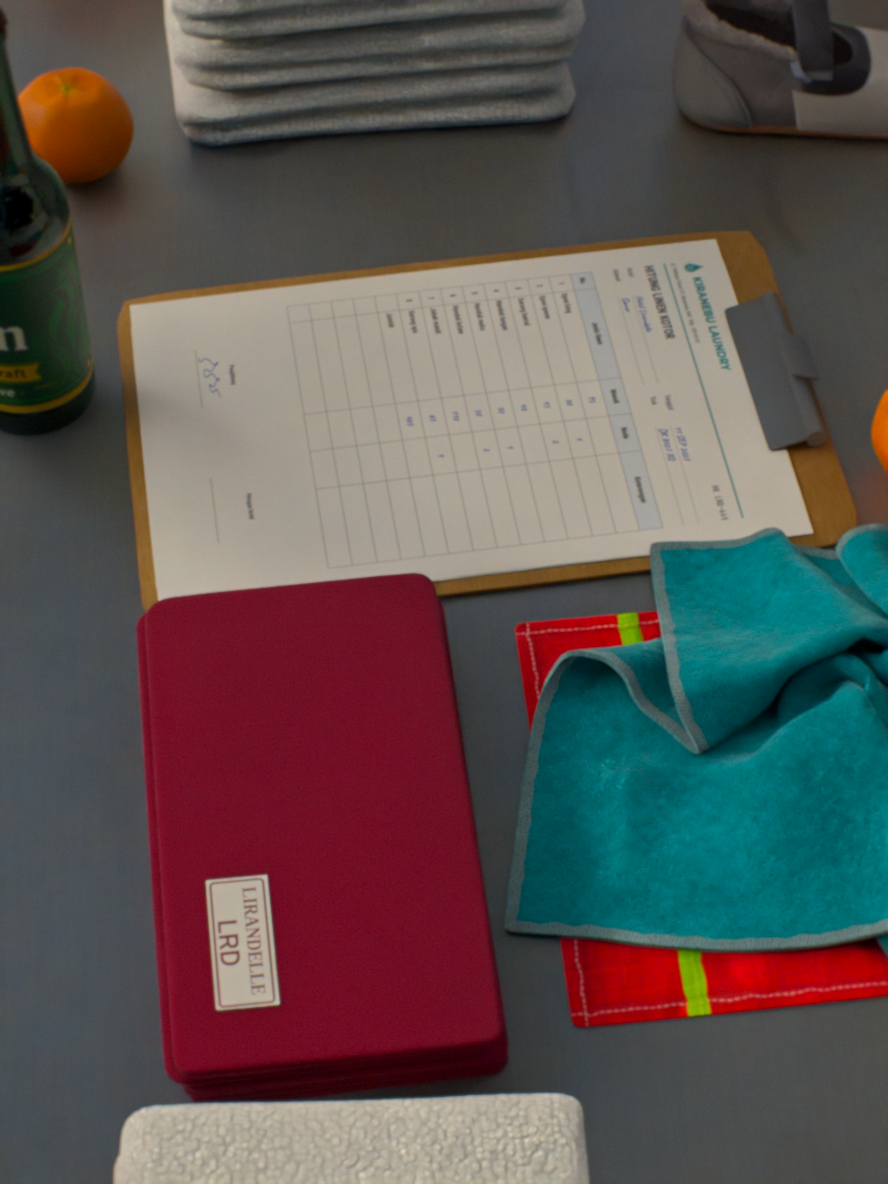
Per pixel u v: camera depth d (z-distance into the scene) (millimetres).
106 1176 1031
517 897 1113
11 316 1245
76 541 1259
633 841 1127
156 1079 1060
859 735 1130
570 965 1092
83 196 1429
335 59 1431
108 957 1100
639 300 1355
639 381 1316
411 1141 881
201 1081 1033
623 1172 1027
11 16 1543
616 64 1495
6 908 1118
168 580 1235
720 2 1438
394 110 1451
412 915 1071
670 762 1157
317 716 1141
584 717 1176
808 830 1113
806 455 1281
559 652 1204
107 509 1272
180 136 1461
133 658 1209
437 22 1421
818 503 1259
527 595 1229
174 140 1459
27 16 1542
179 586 1232
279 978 1052
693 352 1329
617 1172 1027
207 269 1386
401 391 1315
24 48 1521
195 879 1085
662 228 1399
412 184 1428
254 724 1139
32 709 1191
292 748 1130
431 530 1252
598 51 1504
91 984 1092
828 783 1122
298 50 1415
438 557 1241
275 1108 893
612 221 1404
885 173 1426
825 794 1119
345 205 1417
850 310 1353
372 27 1420
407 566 1237
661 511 1257
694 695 1158
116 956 1101
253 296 1364
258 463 1284
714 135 1450
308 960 1058
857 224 1398
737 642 1179
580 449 1285
